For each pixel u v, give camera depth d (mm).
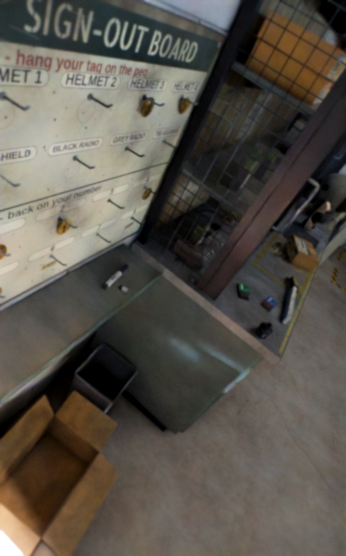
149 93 682
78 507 1238
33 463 1419
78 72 499
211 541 1498
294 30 817
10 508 1287
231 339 1236
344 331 3186
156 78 668
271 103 1565
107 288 1012
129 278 1083
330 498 1894
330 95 780
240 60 936
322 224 2257
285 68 855
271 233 1801
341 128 796
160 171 981
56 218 701
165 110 778
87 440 1393
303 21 1201
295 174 889
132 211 1004
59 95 498
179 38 644
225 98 1077
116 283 1043
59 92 494
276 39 844
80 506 1244
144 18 537
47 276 833
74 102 531
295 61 841
